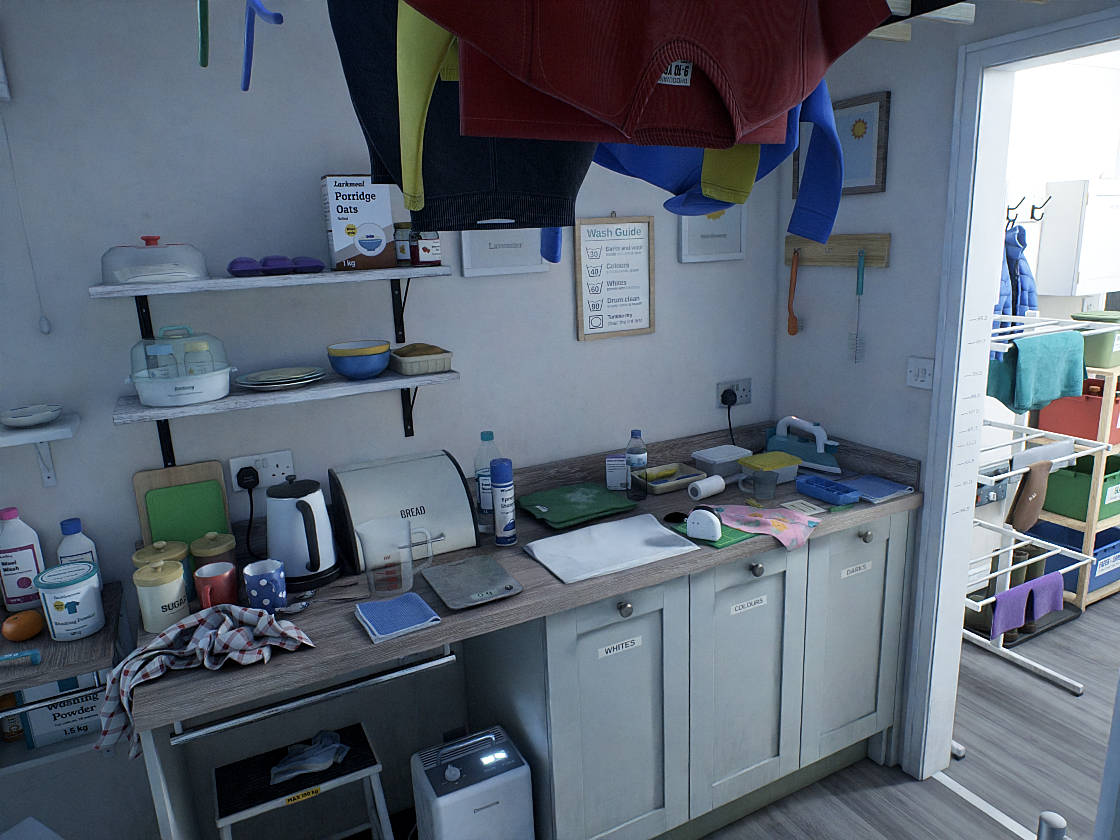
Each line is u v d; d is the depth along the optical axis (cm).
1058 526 358.4
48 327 159.0
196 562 164.7
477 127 66.8
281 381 165.0
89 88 156.3
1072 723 251.1
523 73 61.0
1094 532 312.2
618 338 228.2
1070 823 209.7
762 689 201.3
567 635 166.8
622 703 179.2
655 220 226.2
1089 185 295.4
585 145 92.5
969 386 201.4
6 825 176.1
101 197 161.0
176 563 156.4
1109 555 327.7
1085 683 272.3
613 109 65.0
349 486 181.5
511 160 88.8
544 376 219.1
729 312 246.0
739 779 202.9
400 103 68.5
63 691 166.4
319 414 191.3
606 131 70.5
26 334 159.6
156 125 163.1
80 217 160.0
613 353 228.4
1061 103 304.2
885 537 211.5
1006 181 203.9
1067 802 217.3
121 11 156.3
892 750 233.5
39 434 149.8
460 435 210.4
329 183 169.0
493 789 171.2
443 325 201.9
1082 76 307.1
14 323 158.2
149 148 163.3
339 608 159.2
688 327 239.5
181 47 162.4
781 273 250.4
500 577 166.5
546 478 224.0
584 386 226.0
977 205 188.8
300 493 166.1
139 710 126.4
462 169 86.2
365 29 78.5
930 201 198.3
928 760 227.8
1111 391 297.0
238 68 168.1
